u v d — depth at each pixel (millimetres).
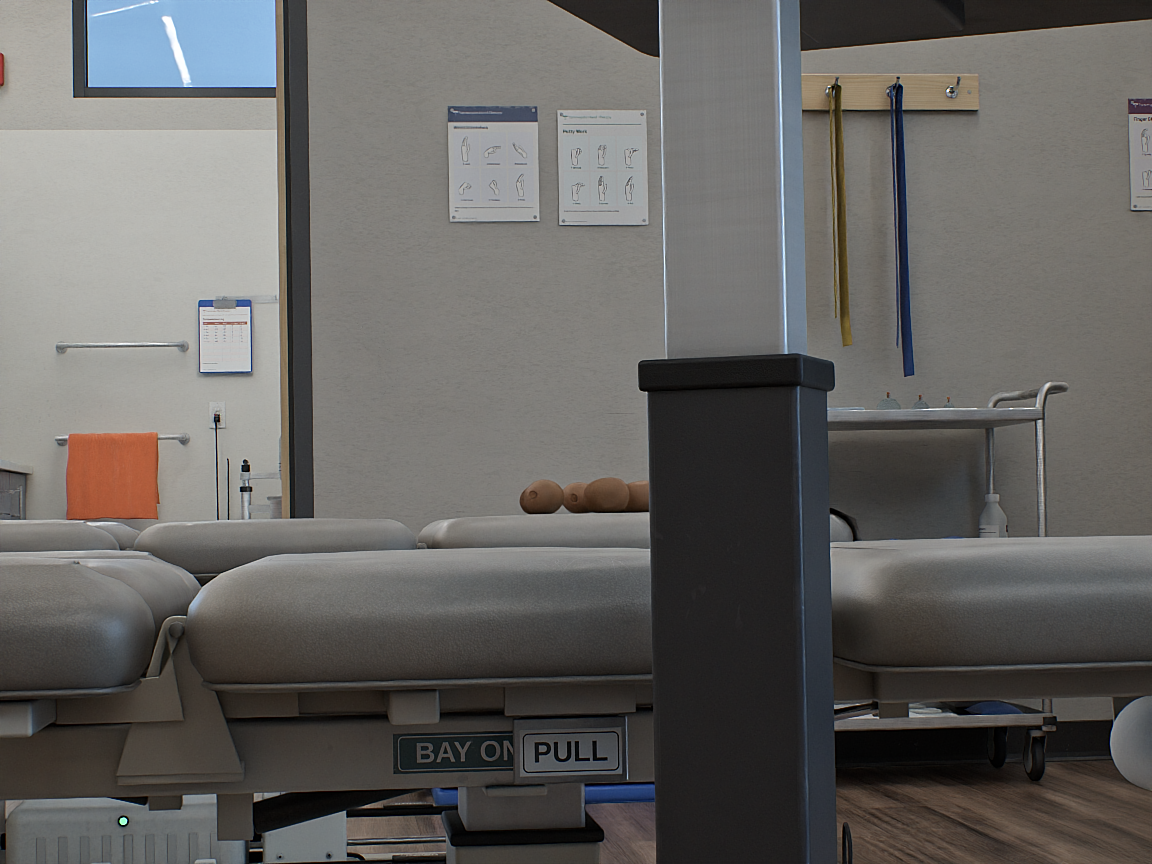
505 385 5789
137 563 1700
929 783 5443
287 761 1519
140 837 3307
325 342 5749
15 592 1351
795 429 1159
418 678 1371
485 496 5773
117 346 10099
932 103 5908
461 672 1372
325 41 5779
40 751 1503
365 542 3143
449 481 5766
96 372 10178
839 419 5365
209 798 3386
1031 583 1412
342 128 5774
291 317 5785
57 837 3295
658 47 1672
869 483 5872
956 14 1506
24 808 3311
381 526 3159
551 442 5795
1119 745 2005
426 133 5795
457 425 5773
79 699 1477
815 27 1514
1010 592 1406
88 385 10173
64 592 1354
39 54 10209
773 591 1160
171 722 1490
